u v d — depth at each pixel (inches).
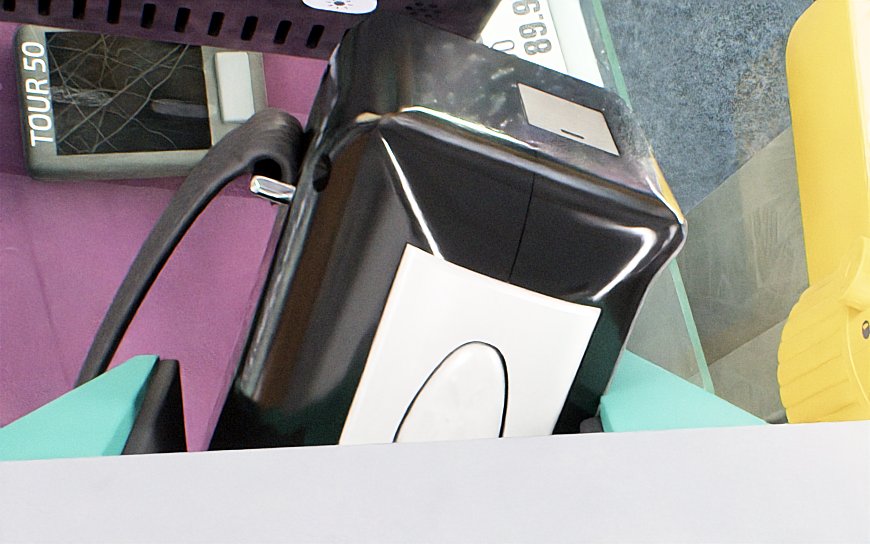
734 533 4.63
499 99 7.61
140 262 8.10
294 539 4.65
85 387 7.57
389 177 6.83
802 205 15.93
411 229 6.82
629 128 8.10
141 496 4.95
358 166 6.90
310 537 4.66
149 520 4.79
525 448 5.25
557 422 7.17
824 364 14.82
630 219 7.04
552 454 5.20
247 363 7.41
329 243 7.01
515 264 6.85
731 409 6.99
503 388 6.99
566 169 7.08
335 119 7.16
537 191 6.94
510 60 8.37
